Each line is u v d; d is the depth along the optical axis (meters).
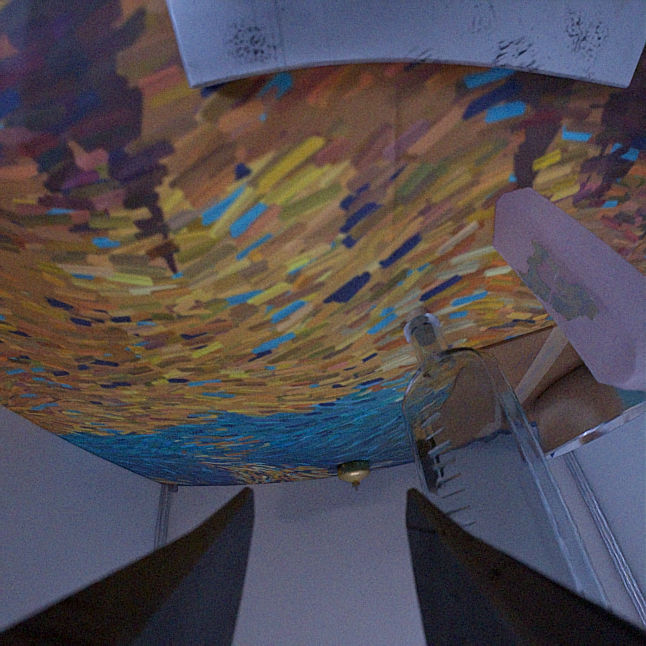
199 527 0.050
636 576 0.319
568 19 0.068
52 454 0.322
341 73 0.097
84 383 0.236
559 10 0.066
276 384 0.265
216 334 0.205
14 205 0.107
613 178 0.137
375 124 0.115
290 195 0.137
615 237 0.176
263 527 0.531
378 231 0.158
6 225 0.113
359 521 0.528
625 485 0.376
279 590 0.436
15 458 0.261
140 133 0.101
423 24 0.074
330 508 0.554
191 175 0.121
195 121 0.103
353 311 0.204
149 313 0.181
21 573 0.214
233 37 0.072
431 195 0.144
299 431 0.360
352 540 0.500
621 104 0.103
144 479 0.528
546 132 0.117
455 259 0.179
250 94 0.099
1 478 0.234
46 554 0.255
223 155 0.117
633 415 0.355
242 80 0.094
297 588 0.438
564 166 0.132
